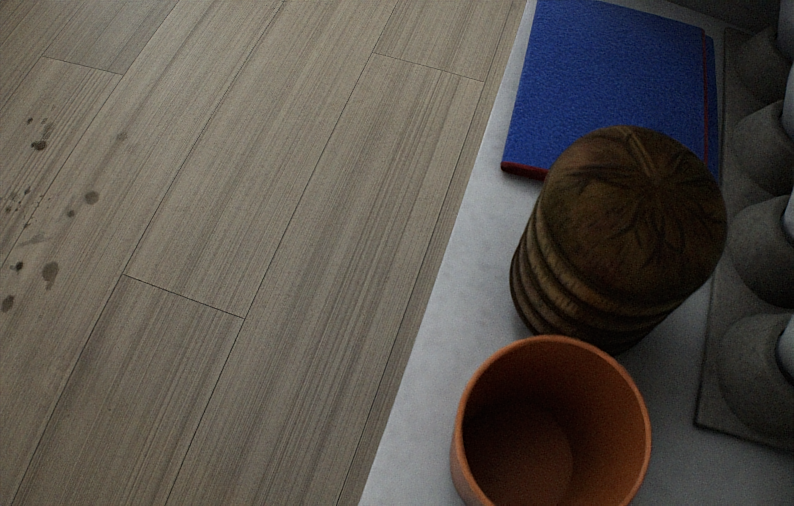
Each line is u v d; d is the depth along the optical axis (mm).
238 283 796
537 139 306
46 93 936
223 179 865
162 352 753
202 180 864
